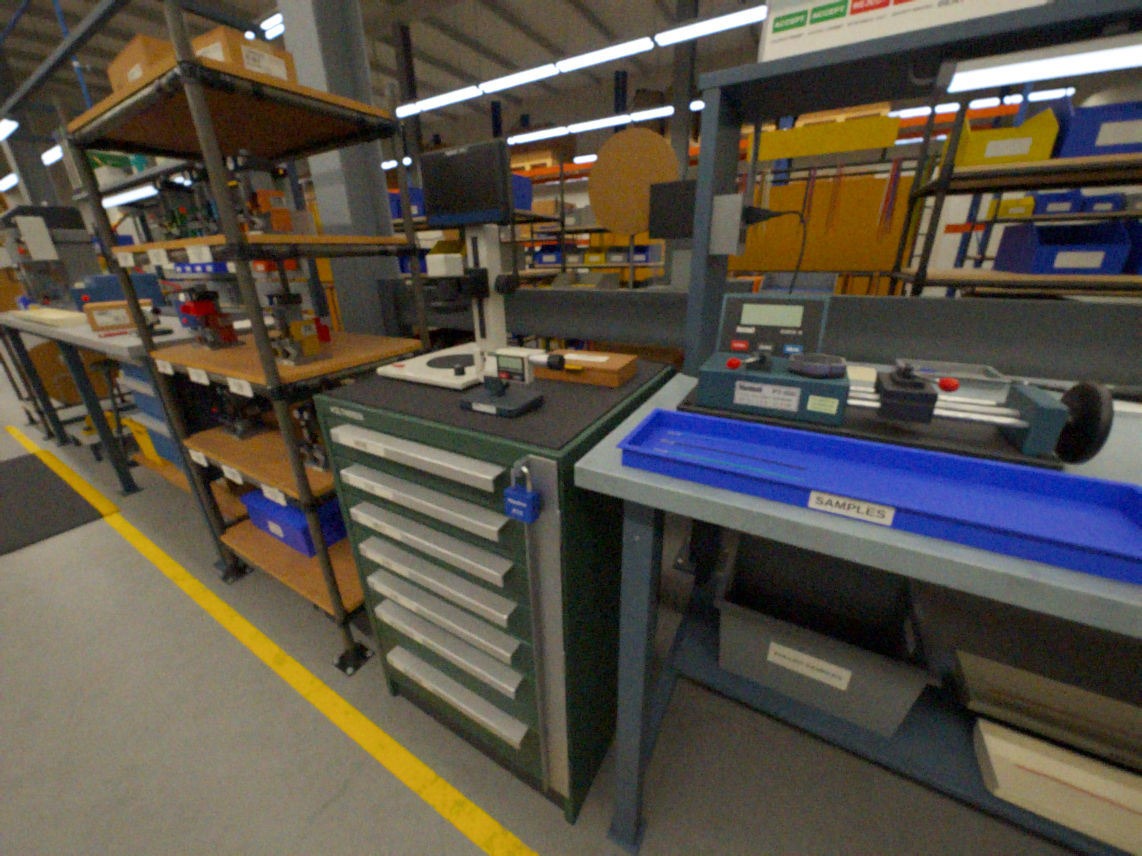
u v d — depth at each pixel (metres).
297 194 1.689
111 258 1.205
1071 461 0.473
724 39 10.074
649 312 1.423
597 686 0.871
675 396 0.777
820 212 3.347
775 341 0.669
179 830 0.886
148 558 1.733
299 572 1.363
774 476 0.436
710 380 0.638
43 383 2.997
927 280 1.469
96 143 1.137
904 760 0.809
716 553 1.560
